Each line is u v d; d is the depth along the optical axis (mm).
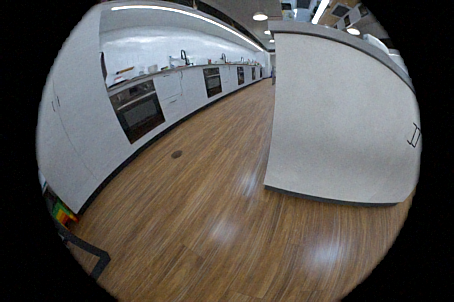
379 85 101
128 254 295
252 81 4574
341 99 226
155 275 241
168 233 494
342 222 359
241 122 1566
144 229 488
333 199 474
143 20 745
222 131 1415
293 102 322
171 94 1432
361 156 256
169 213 611
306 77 256
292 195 626
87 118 493
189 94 1744
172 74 1337
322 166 387
